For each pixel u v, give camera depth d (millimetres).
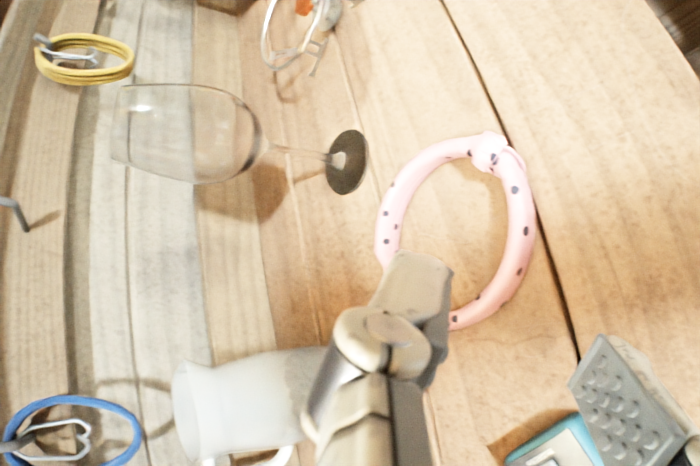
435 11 313
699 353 158
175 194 535
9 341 300
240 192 546
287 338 480
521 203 230
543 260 239
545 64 237
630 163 195
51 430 296
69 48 412
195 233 535
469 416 274
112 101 516
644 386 55
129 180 501
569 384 77
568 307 224
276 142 521
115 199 475
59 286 353
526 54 248
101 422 368
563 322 226
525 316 247
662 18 753
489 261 271
